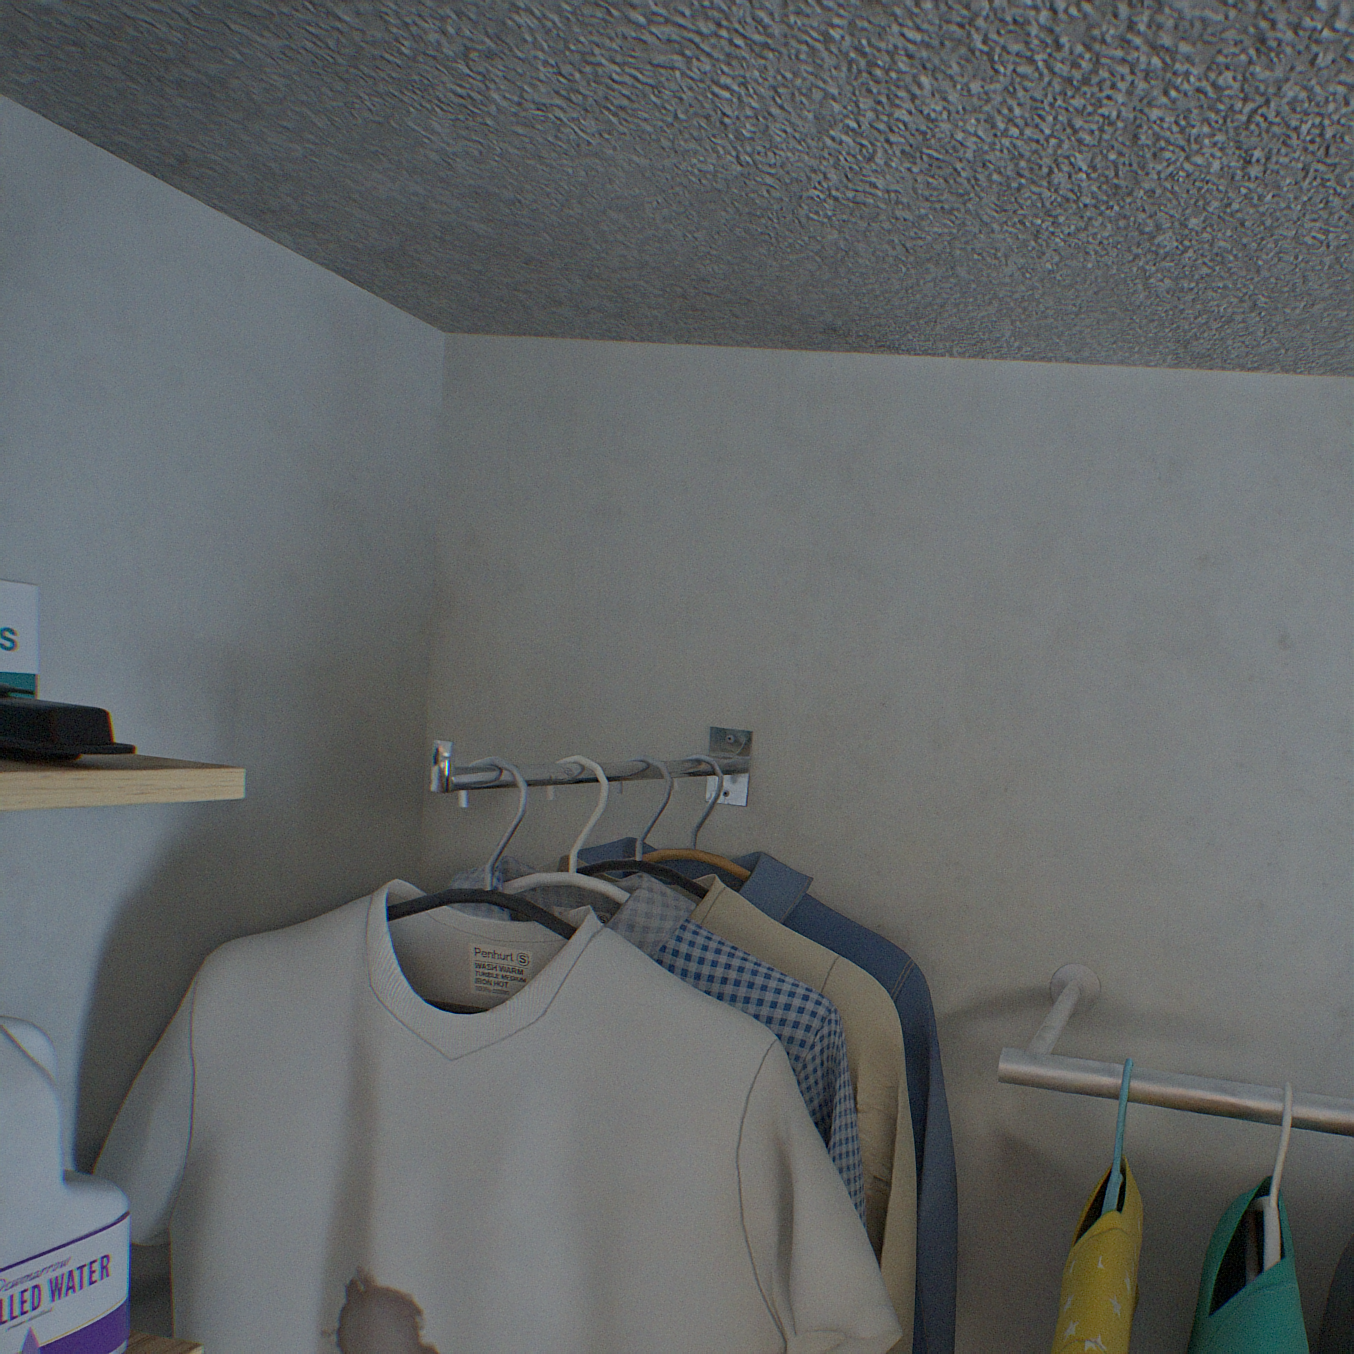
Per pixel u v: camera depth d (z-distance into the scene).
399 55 0.671
